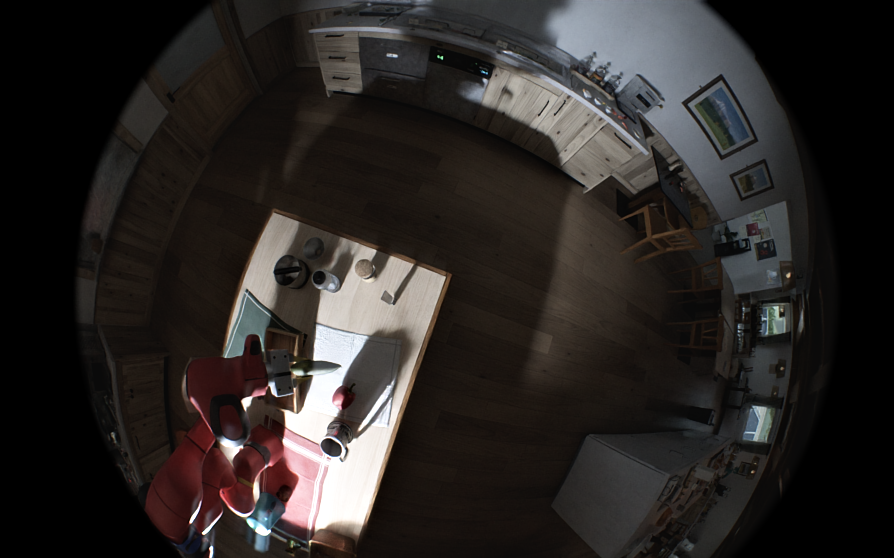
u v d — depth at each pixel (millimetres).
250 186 1327
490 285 1674
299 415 660
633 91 933
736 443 1912
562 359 1742
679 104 871
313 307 726
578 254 1895
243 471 366
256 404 617
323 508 603
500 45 872
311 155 1480
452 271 1626
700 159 1192
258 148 1358
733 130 583
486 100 1394
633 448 1282
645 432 1938
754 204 933
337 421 688
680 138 1181
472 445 1508
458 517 1390
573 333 1791
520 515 1500
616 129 1154
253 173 1339
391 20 820
